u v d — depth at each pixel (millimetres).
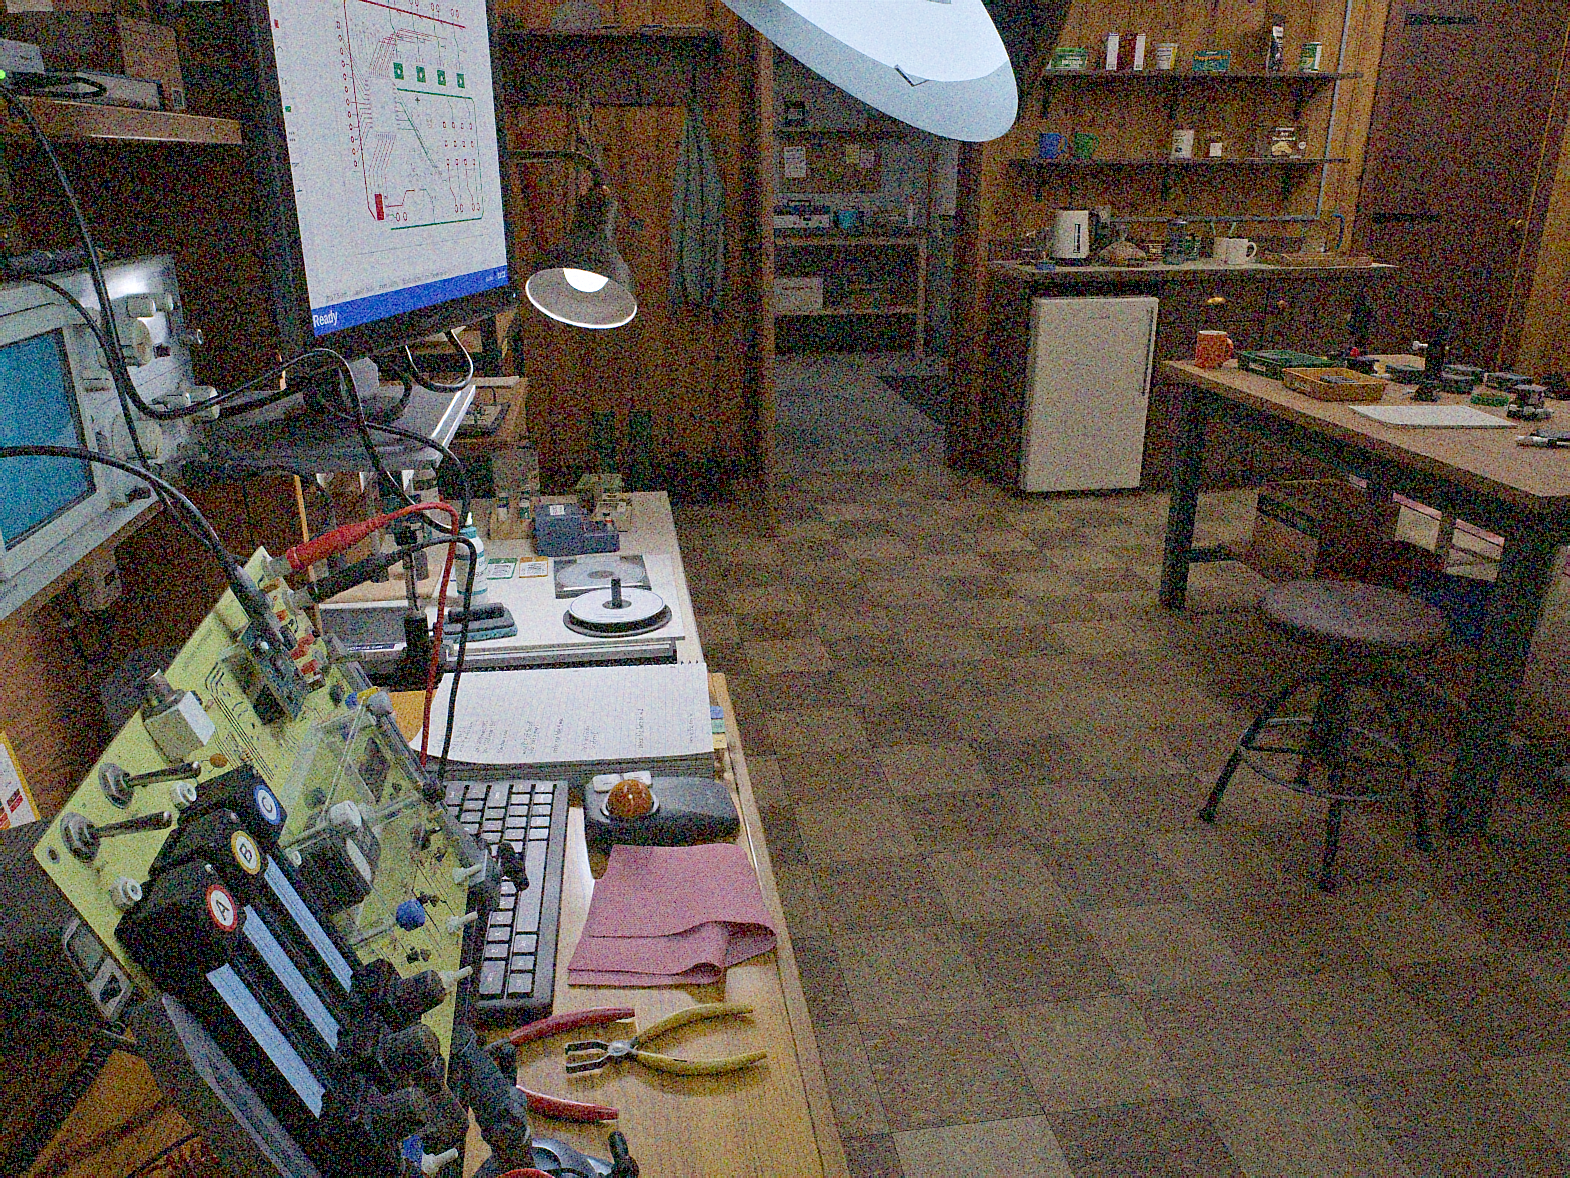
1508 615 2218
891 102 492
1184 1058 1804
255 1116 357
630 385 4880
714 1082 727
